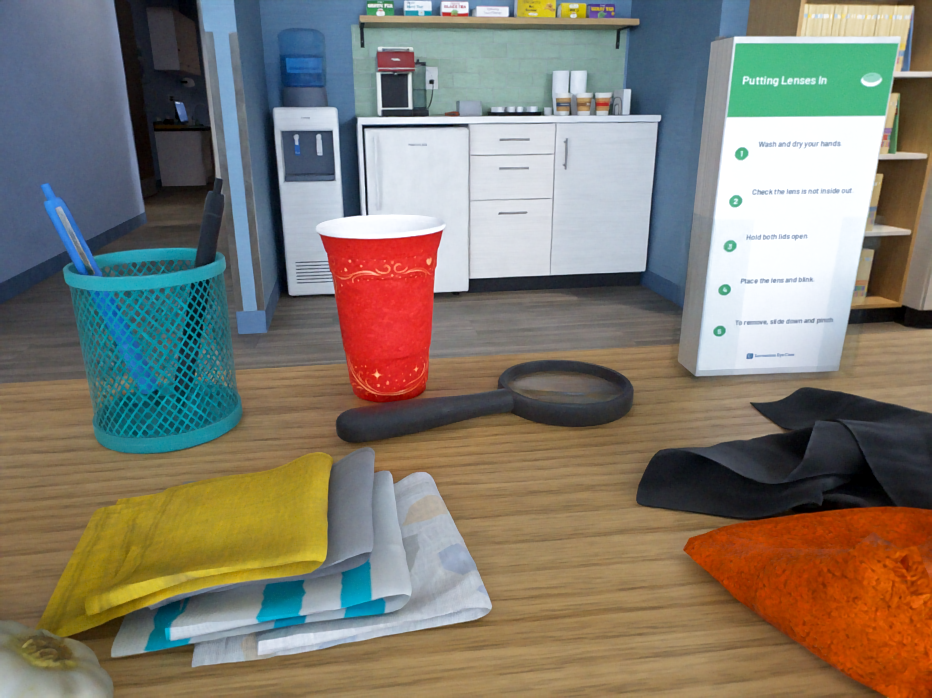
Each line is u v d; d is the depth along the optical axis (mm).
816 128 420
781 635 241
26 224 3914
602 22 3597
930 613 207
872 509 288
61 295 3730
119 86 5711
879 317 3130
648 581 269
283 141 3480
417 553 277
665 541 294
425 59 3722
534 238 3606
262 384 469
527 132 3427
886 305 3081
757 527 288
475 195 3488
